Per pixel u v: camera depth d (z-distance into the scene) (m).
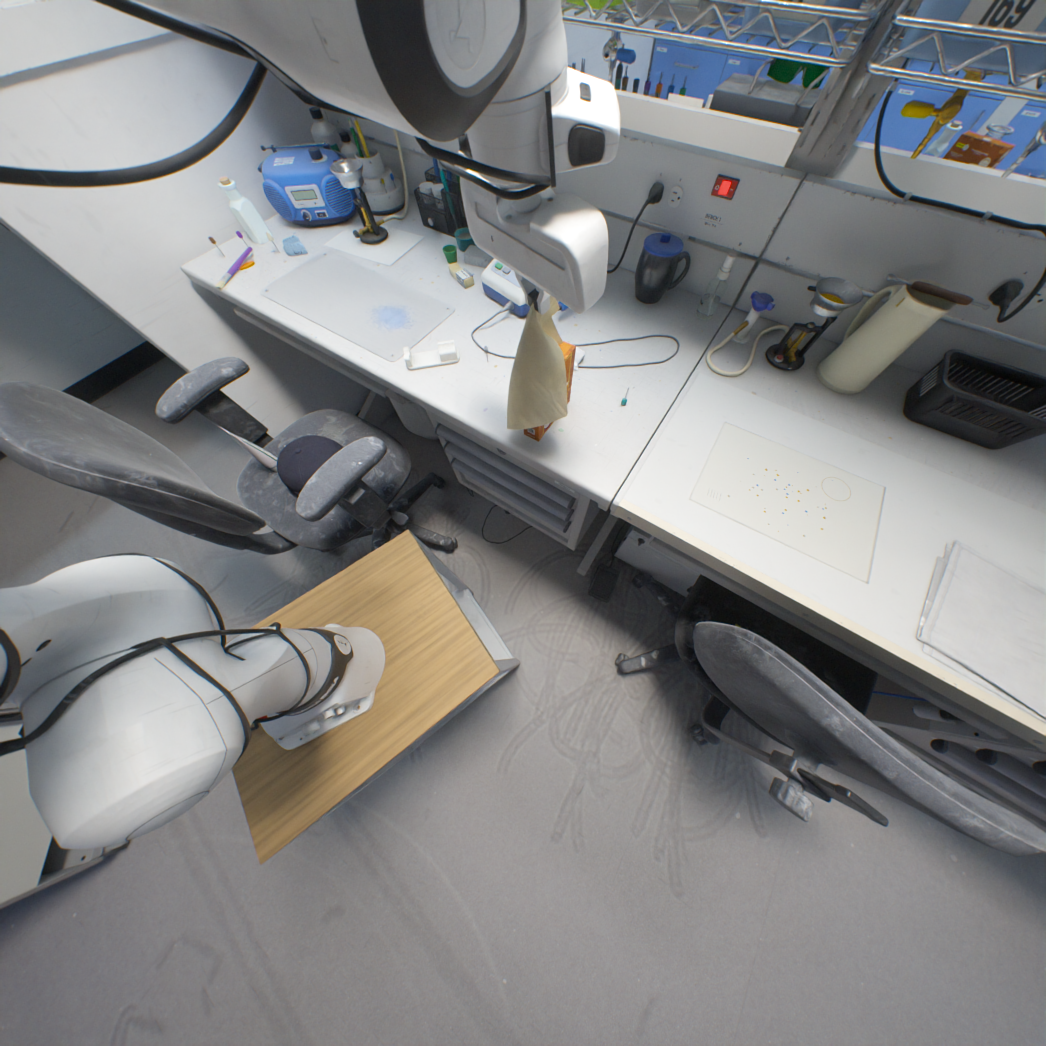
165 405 0.788
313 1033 0.858
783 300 0.717
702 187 0.640
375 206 0.951
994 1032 0.854
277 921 0.945
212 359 1.045
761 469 0.588
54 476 0.462
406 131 0.199
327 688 0.457
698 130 0.859
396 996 0.884
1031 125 1.654
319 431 1.002
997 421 0.609
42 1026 0.865
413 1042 0.851
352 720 0.553
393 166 0.978
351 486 0.706
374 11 0.148
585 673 1.213
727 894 0.964
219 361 0.848
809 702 0.421
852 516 0.548
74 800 0.207
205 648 0.292
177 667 0.264
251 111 0.860
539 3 0.194
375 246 0.904
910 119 1.818
